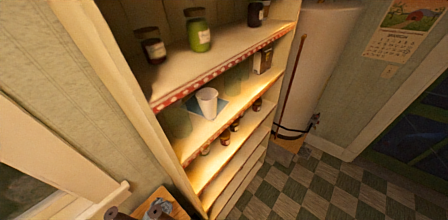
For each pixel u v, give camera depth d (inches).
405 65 45.91
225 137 33.49
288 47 35.46
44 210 24.98
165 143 16.67
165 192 37.49
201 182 30.33
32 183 75.85
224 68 19.49
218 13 30.07
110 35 9.26
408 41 42.90
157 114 28.51
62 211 26.66
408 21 41.01
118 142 26.32
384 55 47.54
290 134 64.47
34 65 15.81
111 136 24.96
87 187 24.48
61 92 18.22
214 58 19.49
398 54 45.51
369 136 63.01
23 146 17.01
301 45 40.18
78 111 20.24
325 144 79.28
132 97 12.55
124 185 29.50
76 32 12.81
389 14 42.45
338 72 58.25
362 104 58.93
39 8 14.64
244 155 47.48
